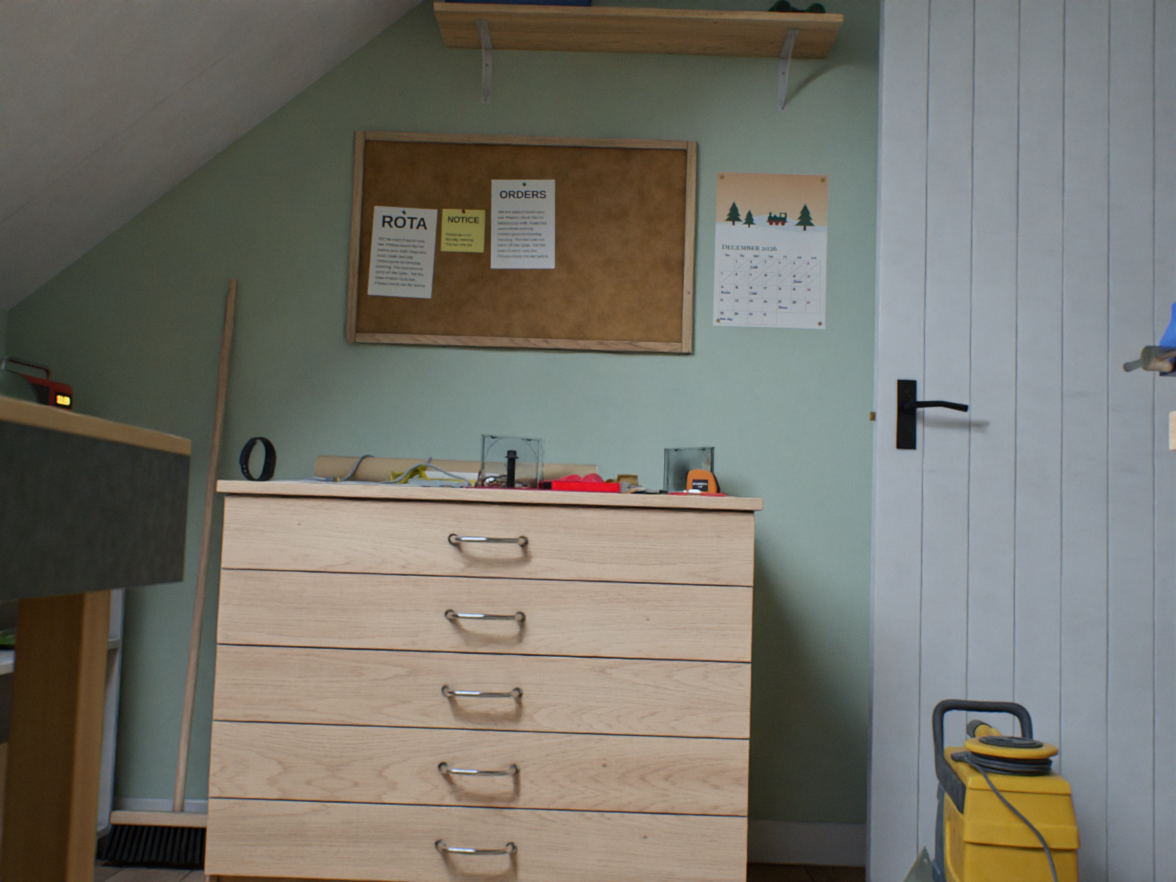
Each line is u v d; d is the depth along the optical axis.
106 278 2.986
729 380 2.955
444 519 2.337
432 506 2.339
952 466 2.740
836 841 2.863
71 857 0.804
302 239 2.989
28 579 0.646
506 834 2.293
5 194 2.542
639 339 2.951
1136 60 2.818
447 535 2.335
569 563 2.329
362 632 2.322
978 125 2.798
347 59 3.021
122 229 2.994
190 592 2.928
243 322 2.975
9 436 0.620
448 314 2.960
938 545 2.726
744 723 2.304
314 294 2.978
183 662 2.916
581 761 2.301
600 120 3.004
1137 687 2.714
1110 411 2.758
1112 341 2.769
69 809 0.802
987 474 2.740
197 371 2.967
